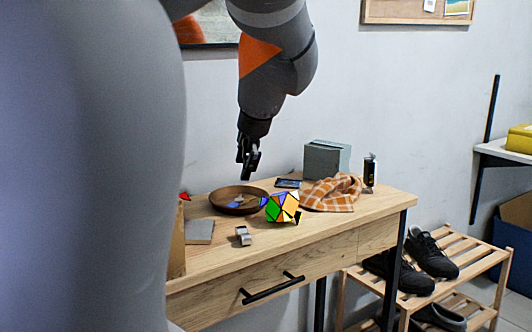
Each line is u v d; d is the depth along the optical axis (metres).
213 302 0.845
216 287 0.840
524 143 1.818
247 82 0.896
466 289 2.164
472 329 1.699
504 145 1.956
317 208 1.042
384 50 1.437
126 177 0.240
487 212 2.199
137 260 0.275
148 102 0.240
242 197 1.106
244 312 1.367
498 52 1.864
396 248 1.183
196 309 0.825
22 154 0.212
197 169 1.132
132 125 0.234
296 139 1.309
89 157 0.222
